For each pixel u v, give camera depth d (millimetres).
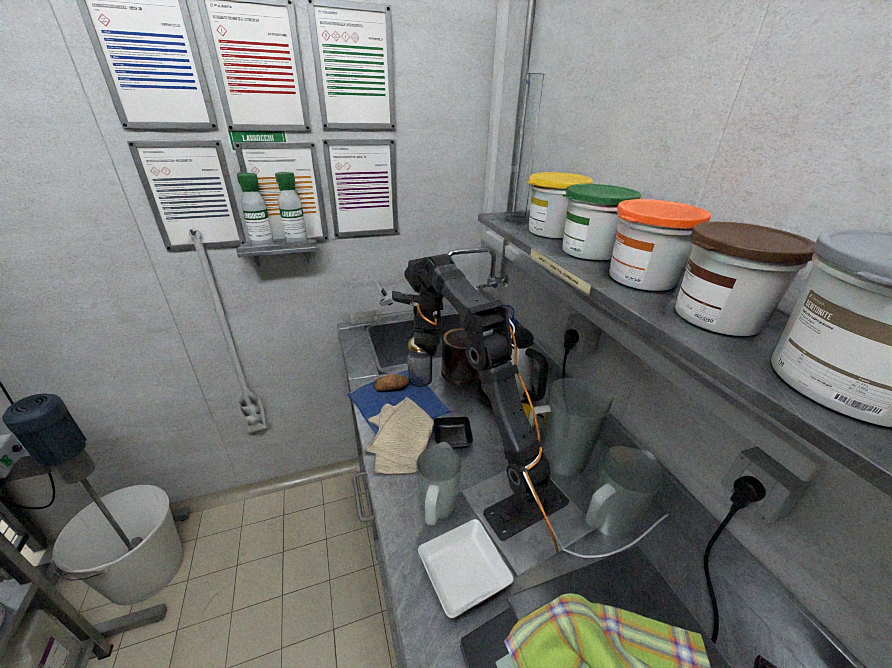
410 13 1178
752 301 498
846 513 564
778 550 664
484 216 1047
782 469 621
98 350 1360
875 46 466
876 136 477
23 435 1096
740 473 656
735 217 649
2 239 1125
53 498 1437
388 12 1149
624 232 642
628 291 650
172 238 1258
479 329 767
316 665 1330
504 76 1274
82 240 1189
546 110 1090
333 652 1362
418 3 1172
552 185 827
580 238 761
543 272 1190
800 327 421
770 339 526
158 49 1031
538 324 1305
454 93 1328
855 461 357
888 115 464
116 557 1583
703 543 786
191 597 1499
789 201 573
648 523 848
